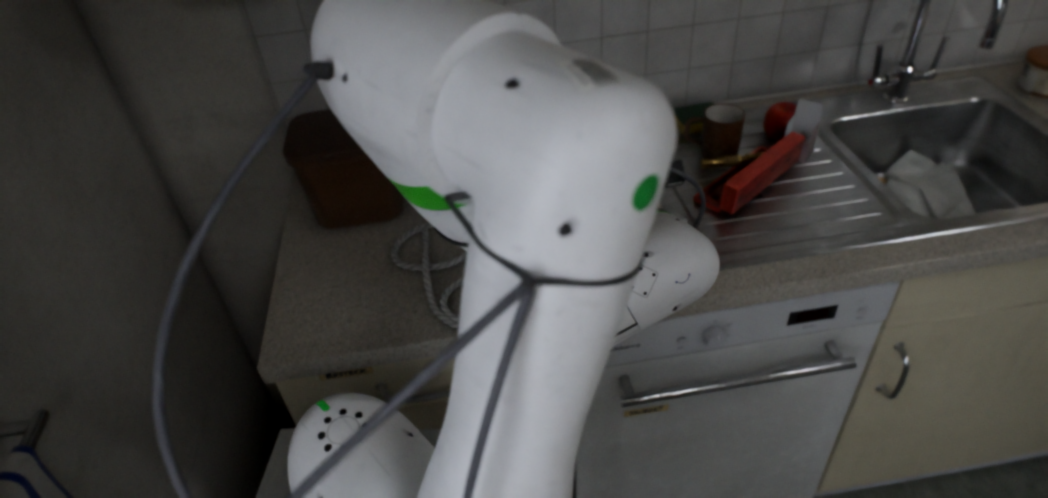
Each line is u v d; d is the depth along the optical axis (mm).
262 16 1308
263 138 426
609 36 1433
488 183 366
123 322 1251
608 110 328
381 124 418
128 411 1222
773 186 1329
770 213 1263
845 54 1540
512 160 347
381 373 1149
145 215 1399
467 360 417
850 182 1318
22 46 1076
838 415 1429
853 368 1225
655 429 1367
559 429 422
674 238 772
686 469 1482
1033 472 1786
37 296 1019
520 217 353
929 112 1503
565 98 335
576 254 354
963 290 1226
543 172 338
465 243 594
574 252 353
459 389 434
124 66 1340
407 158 413
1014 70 1583
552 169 335
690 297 781
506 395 404
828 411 1414
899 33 1525
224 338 1720
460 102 374
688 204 1307
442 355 345
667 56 1481
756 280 1131
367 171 1250
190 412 1467
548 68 354
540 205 345
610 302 380
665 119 340
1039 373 1439
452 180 411
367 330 1117
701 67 1510
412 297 1168
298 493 342
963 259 1142
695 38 1463
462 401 432
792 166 1371
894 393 1334
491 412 381
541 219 348
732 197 1231
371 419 340
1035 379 1452
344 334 1114
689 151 1446
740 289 1118
